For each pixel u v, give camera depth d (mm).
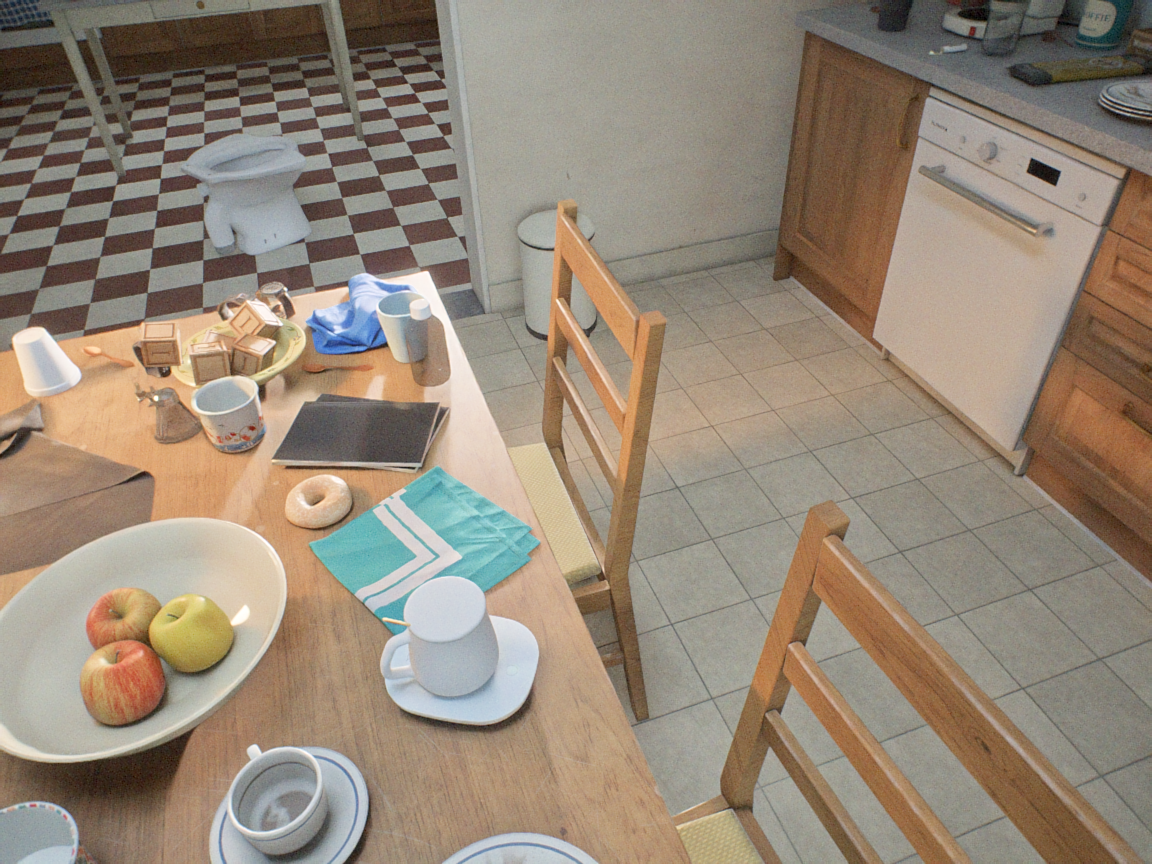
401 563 998
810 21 2415
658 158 2792
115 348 1406
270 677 883
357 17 5569
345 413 1222
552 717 835
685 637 1823
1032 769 602
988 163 1942
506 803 767
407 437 1172
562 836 742
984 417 2159
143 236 3517
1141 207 1634
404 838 745
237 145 3291
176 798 782
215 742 826
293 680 879
